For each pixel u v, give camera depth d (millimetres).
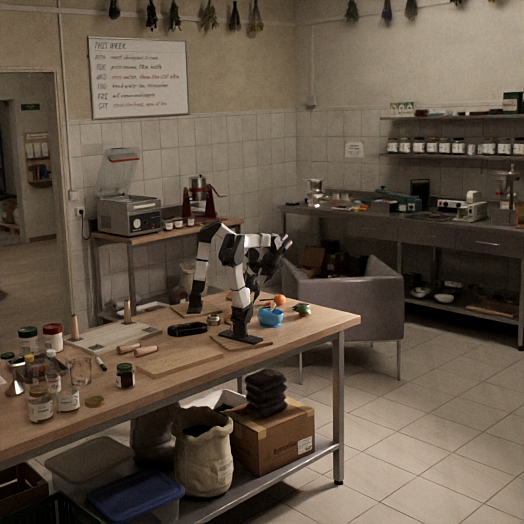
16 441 2123
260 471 3021
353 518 3070
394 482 3343
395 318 4440
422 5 5776
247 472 3073
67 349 2929
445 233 5260
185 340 2974
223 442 2847
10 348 5526
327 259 6654
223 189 6485
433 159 5918
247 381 3131
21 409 2352
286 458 3111
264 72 6668
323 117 6764
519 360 4792
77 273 5543
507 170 5440
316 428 3932
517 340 5181
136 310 5268
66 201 5392
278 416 3123
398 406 4164
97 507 2624
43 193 10146
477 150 5605
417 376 4598
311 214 6289
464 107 5638
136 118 5751
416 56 5901
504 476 3350
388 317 4438
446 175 5847
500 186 5005
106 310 5696
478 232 5054
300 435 3147
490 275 5674
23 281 7737
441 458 3543
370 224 5780
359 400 4272
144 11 5686
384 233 5686
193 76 6099
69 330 5619
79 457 3012
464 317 5773
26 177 9941
